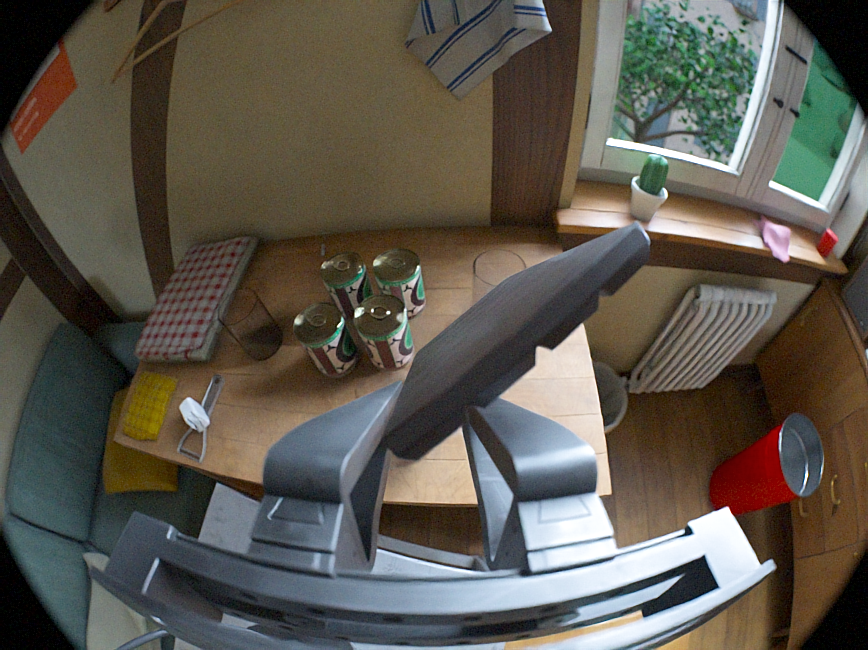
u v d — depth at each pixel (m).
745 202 0.680
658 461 1.139
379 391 0.124
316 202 0.686
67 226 0.625
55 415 0.591
